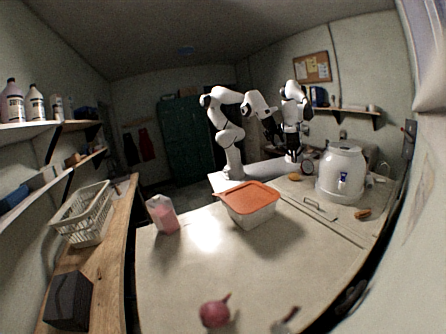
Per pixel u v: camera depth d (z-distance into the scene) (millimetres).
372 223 406
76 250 520
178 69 2832
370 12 535
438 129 69
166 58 2180
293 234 489
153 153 3123
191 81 3048
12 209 155
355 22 779
